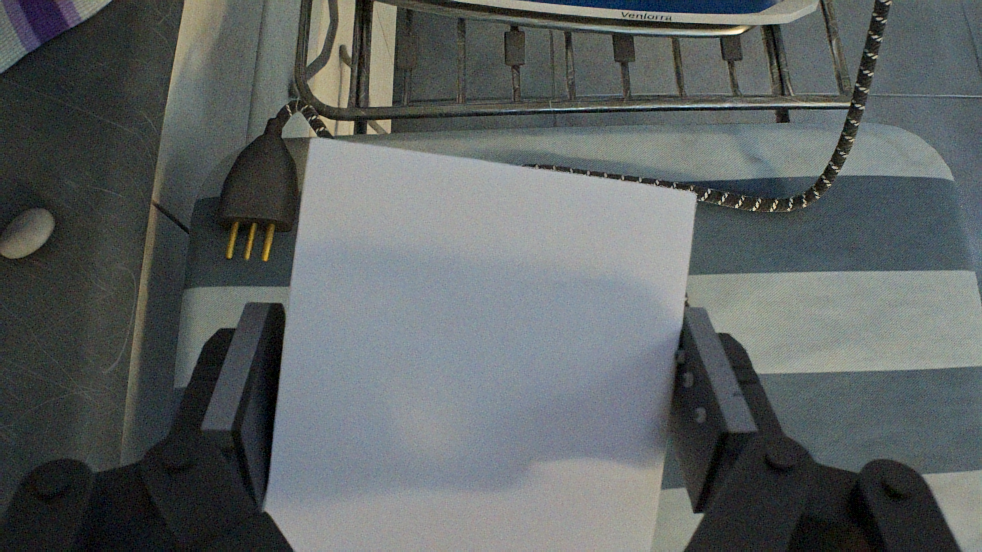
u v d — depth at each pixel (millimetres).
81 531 102
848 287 362
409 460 139
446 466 140
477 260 141
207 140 484
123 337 328
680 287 146
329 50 672
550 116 1334
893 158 382
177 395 365
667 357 146
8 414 306
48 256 327
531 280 142
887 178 378
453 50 1384
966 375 347
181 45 443
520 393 142
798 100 404
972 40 1353
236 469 122
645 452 145
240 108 544
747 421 126
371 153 138
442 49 1386
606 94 1343
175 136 436
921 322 355
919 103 1315
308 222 136
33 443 301
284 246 381
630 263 145
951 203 375
